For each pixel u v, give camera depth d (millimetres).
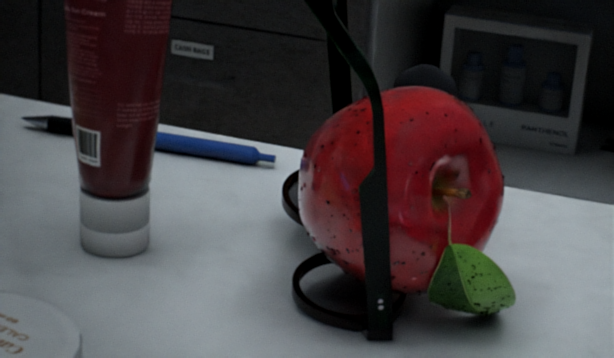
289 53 1733
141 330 463
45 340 353
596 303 520
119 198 512
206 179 609
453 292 472
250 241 547
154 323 470
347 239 458
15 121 658
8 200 561
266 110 1767
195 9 1750
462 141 471
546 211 610
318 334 475
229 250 537
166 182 600
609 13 2011
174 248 533
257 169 627
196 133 667
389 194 451
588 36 1845
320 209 465
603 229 595
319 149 471
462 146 471
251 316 483
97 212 511
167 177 606
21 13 1824
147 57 498
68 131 643
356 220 453
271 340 467
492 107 1909
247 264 526
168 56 1782
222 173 618
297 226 567
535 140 1910
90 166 506
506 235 579
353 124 463
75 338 357
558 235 584
